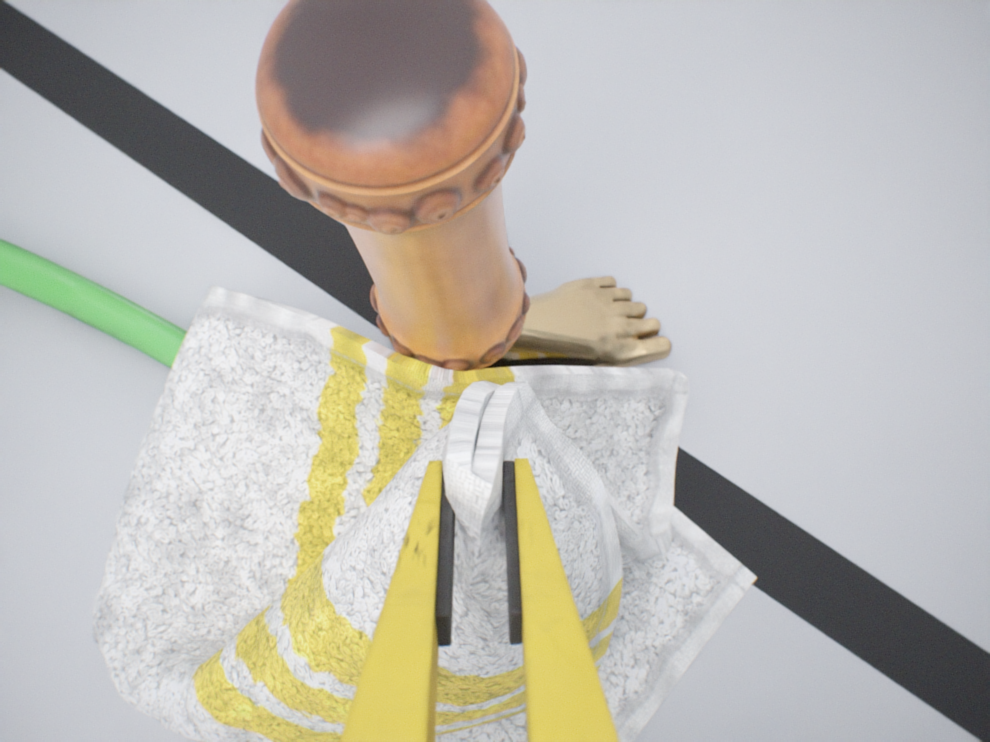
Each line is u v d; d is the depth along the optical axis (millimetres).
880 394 271
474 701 177
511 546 125
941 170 293
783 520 260
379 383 226
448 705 177
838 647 250
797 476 264
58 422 277
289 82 127
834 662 249
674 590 252
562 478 154
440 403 225
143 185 301
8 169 305
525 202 294
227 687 195
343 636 170
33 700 253
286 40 130
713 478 265
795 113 301
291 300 287
